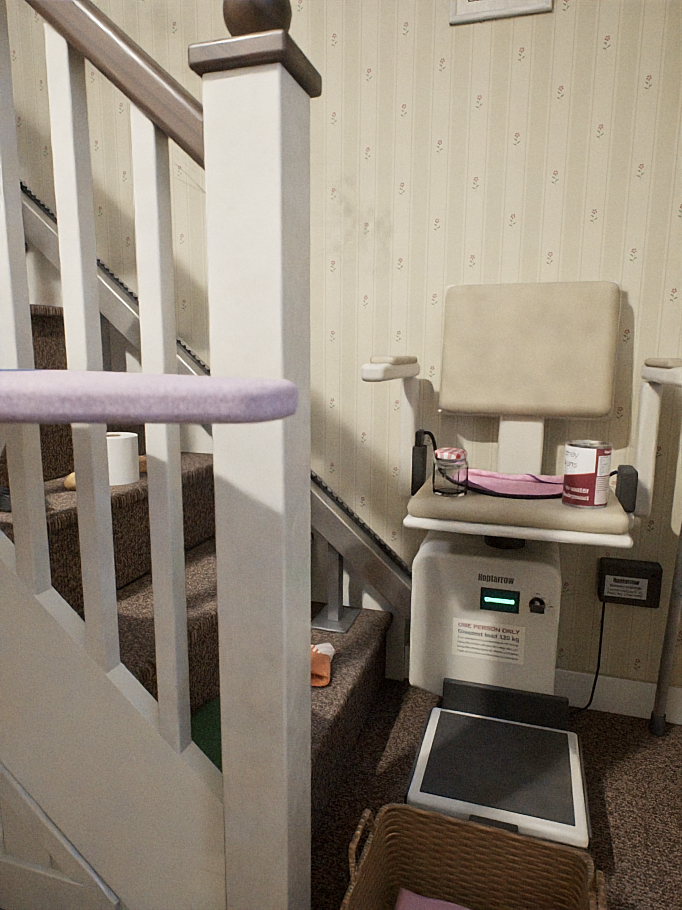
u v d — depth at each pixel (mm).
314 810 1131
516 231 1420
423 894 994
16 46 1743
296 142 661
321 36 1483
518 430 1419
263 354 667
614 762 1336
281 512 691
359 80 1472
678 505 1409
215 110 639
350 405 1612
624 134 1323
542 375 1355
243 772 767
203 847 842
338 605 1547
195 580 1302
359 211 1523
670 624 1366
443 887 982
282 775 749
